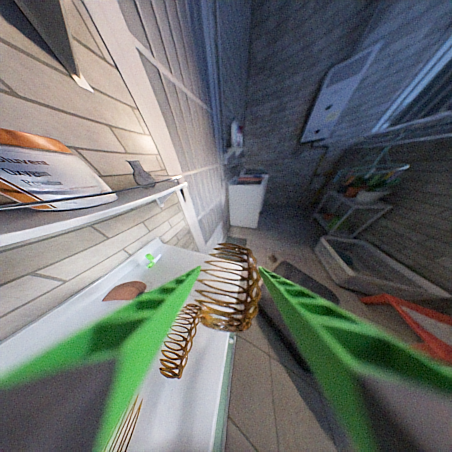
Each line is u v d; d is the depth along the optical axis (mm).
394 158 1244
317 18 1447
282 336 765
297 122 1791
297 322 63
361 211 1375
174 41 582
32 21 299
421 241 982
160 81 524
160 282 393
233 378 730
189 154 721
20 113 278
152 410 225
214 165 1078
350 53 1482
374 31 1424
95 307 360
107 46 377
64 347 53
